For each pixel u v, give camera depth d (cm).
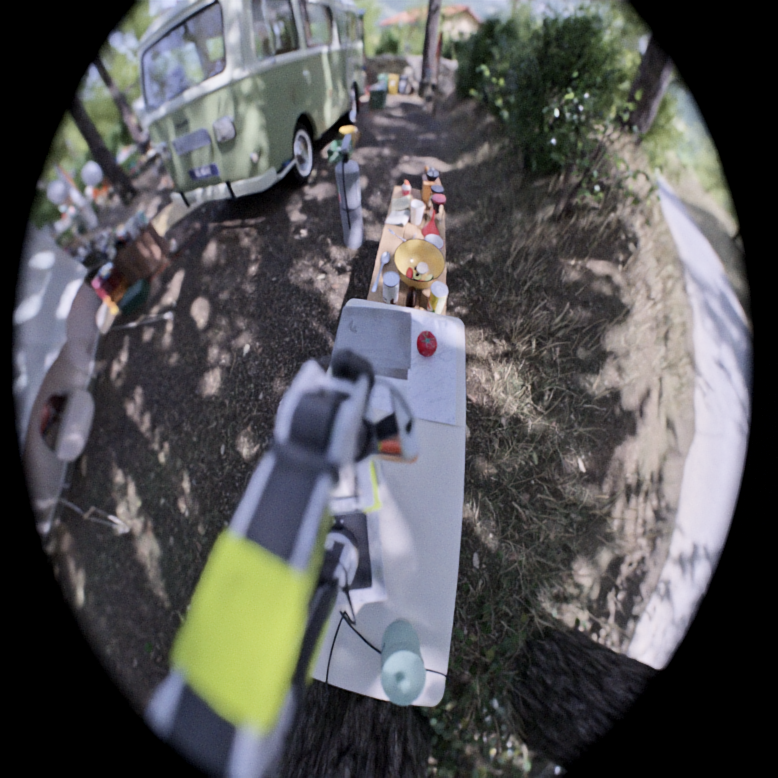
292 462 15.5
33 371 69.3
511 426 110.1
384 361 63.9
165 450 112.5
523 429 106.7
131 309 166.2
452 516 47.0
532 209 150.9
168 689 5.2
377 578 40.3
